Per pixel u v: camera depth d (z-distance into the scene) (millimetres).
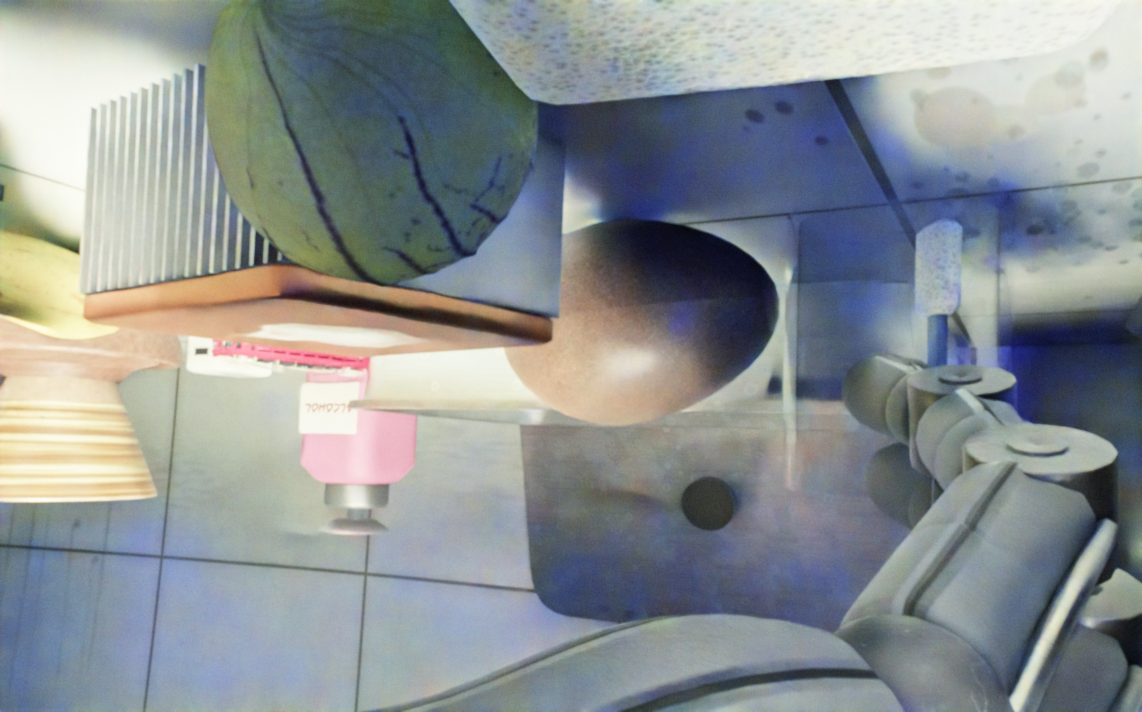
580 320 245
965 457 101
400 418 569
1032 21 91
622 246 250
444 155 119
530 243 200
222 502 766
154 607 786
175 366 538
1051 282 348
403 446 571
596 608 612
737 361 251
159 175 182
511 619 641
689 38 94
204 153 172
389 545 691
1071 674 97
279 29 109
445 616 664
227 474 767
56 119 212
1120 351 503
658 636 66
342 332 194
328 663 704
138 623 791
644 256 246
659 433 575
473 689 64
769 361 353
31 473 475
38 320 323
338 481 560
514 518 647
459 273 184
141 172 188
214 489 771
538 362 256
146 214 184
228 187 130
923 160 216
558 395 259
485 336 196
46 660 831
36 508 858
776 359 352
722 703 62
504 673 65
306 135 114
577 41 95
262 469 752
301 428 566
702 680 63
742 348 249
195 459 784
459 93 118
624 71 102
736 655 65
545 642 628
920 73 170
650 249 248
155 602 786
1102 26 154
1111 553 98
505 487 653
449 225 124
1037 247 296
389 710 63
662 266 245
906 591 77
